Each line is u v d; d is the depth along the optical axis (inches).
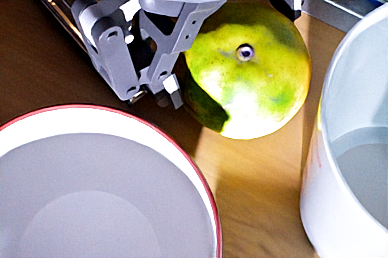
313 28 17.52
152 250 15.57
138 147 15.30
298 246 15.64
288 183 16.15
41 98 17.02
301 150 16.42
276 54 14.61
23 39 17.59
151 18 13.35
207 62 14.65
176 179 15.12
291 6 15.24
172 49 13.02
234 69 14.46
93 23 11.75
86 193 16.05
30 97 17.03
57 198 16.02
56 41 17.55
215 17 14.99
